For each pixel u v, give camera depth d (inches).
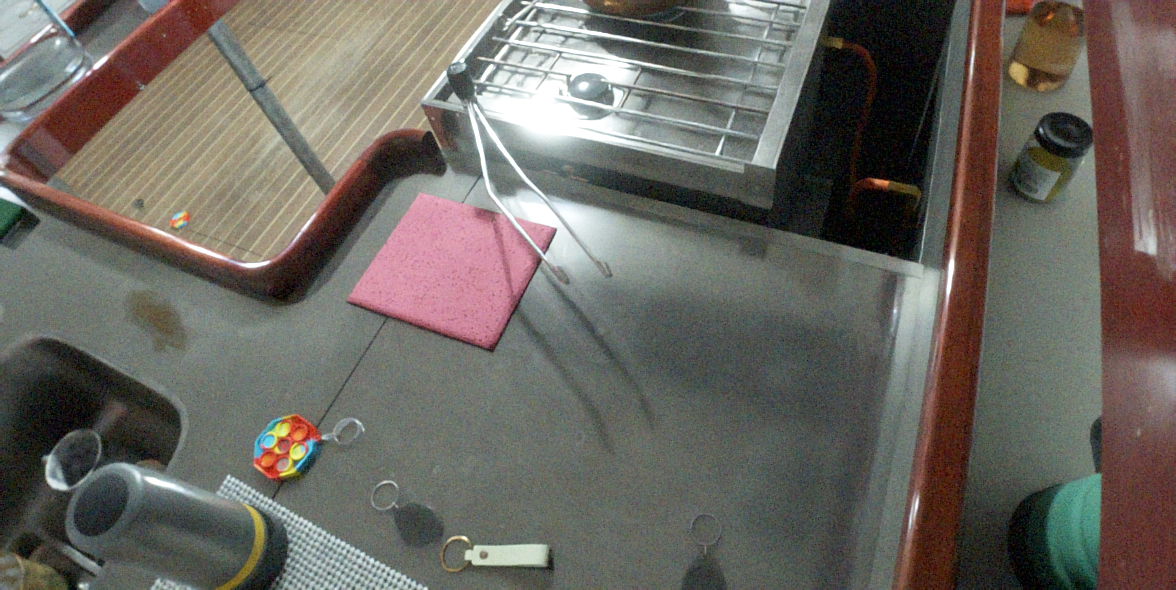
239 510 21.11
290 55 103.89
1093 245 26.52
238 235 81.36
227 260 29.40
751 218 30.47
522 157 33.49
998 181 29.03
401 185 33.29
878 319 26.22
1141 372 7.48
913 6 41.08
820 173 56.71
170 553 17.84
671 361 26.04
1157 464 6.57
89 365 31.85
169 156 92.19
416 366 26.98
